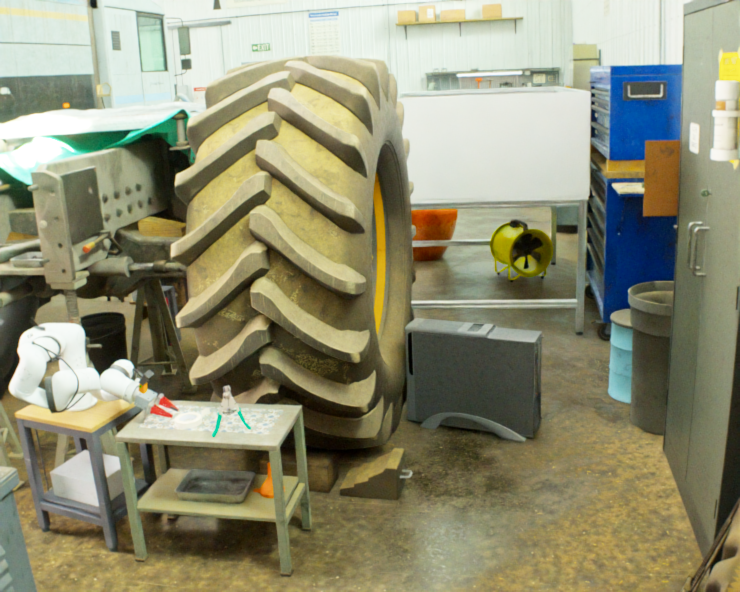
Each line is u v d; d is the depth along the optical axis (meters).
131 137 3.339
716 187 2.391
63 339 2.637
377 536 2.770
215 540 2.790
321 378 2.833
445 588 2.455
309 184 2.638
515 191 4.563
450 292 5.848
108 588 2.521
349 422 3.042
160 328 4.201
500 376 3.410
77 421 2.652
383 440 3.307
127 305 5.969
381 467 3.031
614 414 3.634
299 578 2.548
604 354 4.409
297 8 14.882
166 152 3.759
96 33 9.656
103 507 2.678
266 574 2.577
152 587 2.523
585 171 4.469
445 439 3.495
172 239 3.541
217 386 2.996
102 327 4.238
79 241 3.039
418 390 3.609
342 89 2.860
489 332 3.447
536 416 3.460
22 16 7.952
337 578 2.539
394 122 3.431
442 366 3.522
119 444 2.549
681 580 2.392
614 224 4.313
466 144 4.533
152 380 4.391
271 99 2.839
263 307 2.668
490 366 3.418
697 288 2.662
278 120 2.809
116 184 3.330
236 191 2.682
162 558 2.687
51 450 3.559
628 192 3.958
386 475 2.984
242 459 3.405
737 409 2.220
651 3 5.967
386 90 3.274
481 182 4.579
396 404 3.533
